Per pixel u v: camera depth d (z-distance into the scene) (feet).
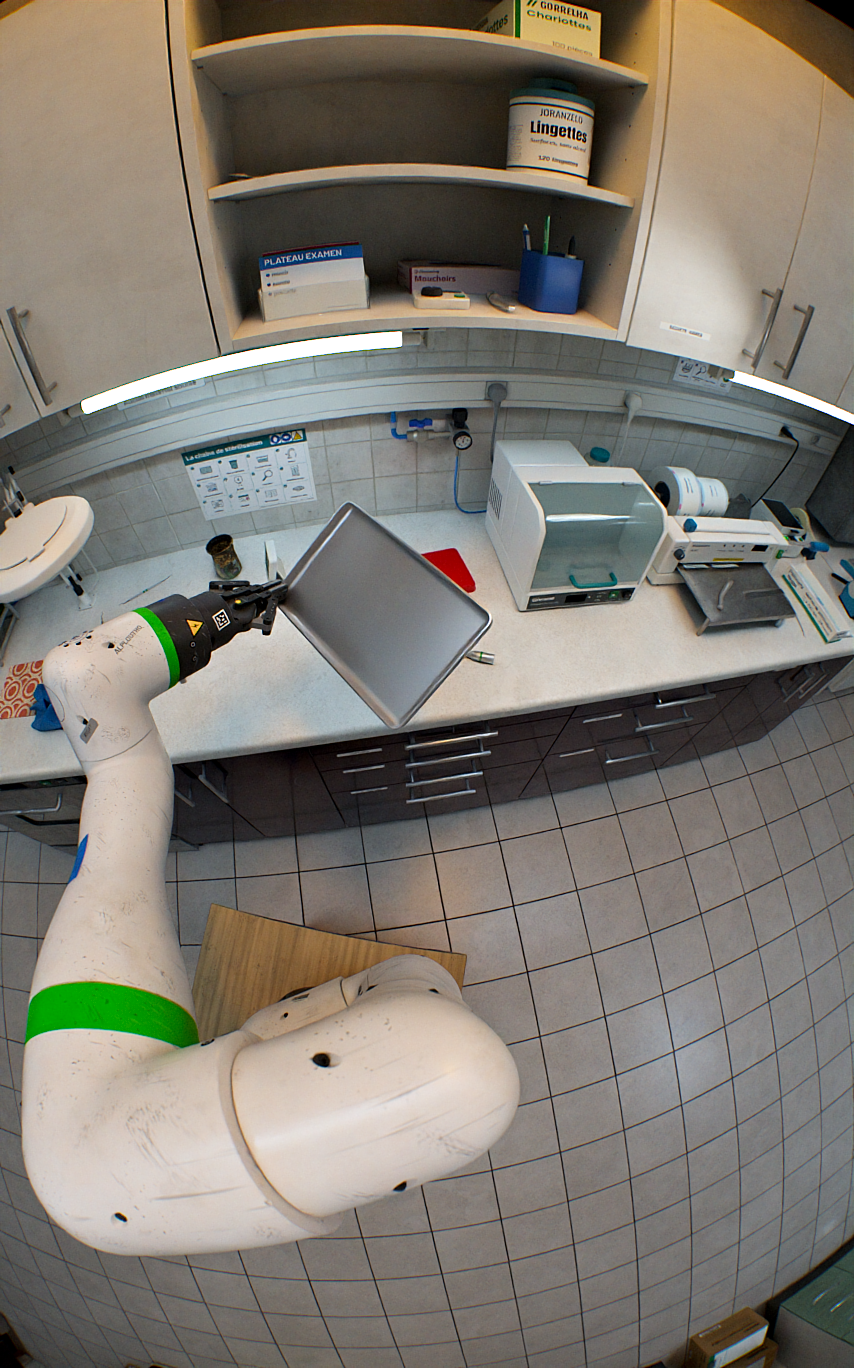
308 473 3.372
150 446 2.683
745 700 3.950
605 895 4.980
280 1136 0.424
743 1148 2.937
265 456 3.156
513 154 1.053
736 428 3.070
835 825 5.126
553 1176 3.216
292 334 1.591
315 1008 1.591
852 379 1.651
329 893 5.083
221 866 5.214
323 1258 2.603
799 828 5.177
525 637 3.197
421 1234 2.855
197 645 1.640
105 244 0.965
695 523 2.984
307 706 2.939
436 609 1.876
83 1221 0.263
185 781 3.365
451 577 3.411
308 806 4.254
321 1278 2.400
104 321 1.270
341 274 1.561
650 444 3.441
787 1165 2.546
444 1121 0.440
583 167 1.025
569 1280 2.225
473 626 1.810
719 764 5.765
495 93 0.942
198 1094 0.456
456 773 4.088
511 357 2.712
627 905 4.898
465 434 3.008
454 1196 3.157
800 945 4.320
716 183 0.841
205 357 1.584
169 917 1.032
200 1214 0.319
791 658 3.127
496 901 5.014
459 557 3.521
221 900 5.003
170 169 0.775
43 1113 0.391
